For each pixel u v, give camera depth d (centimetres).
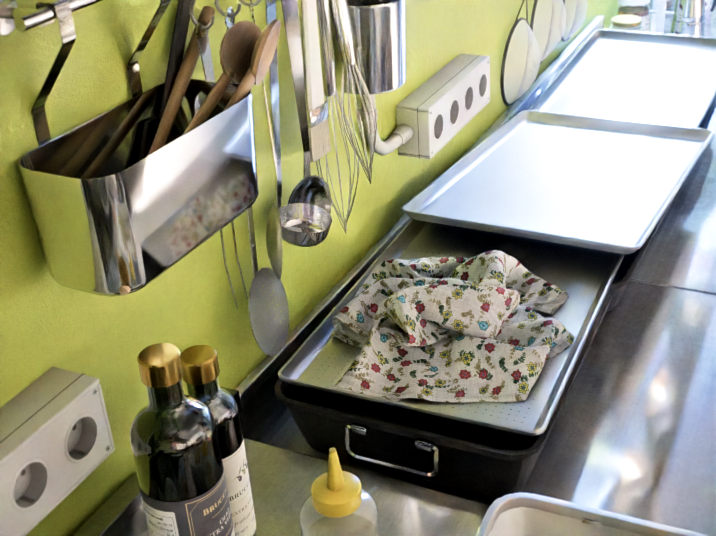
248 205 97.7
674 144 178.4
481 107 171.2
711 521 110.0
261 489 111.9
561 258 143.5
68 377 90.3
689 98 199.5
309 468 114.5
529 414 112.5
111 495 103.5
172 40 98.2
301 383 117.8
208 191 90.8
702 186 184.3
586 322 127.9
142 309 103.1
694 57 216.7
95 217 80.3
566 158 173.7
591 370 136.1
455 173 167.0
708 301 149.6
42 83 85.3
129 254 82.8
